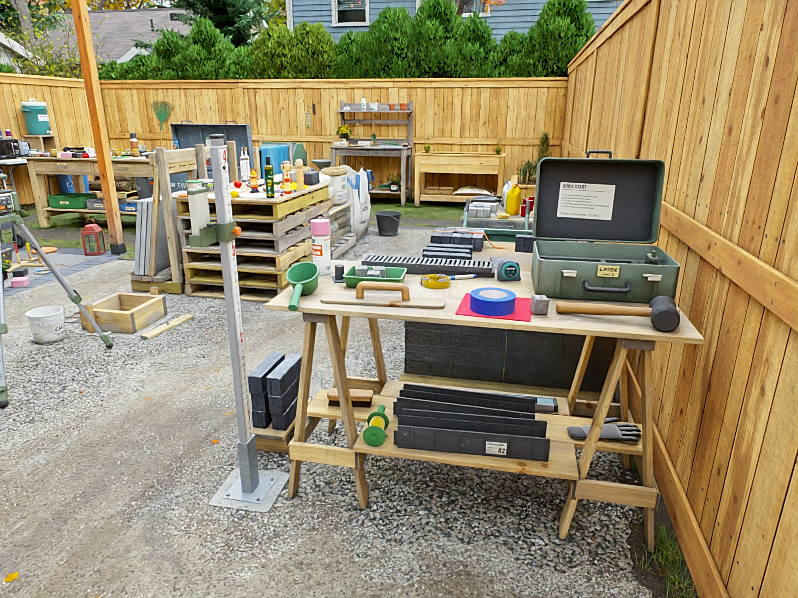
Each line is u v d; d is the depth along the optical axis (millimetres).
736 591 1370
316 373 3015
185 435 2424
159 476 2152
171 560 1746
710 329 1673
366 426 2000
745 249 1464
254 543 1820
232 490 2063
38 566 1720
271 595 1621
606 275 1764
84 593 1624
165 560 1746
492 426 1910
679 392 1925
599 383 2547
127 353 3242
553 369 2571
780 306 1218
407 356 2707
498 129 8393
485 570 1717
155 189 4082
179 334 3526
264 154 5609
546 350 2549
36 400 2720
